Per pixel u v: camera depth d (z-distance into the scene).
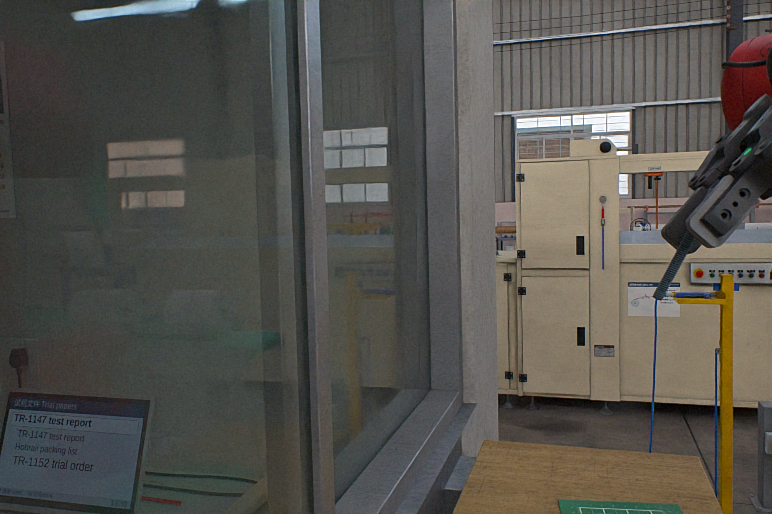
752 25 14.800
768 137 0.372
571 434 3.930
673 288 4.109
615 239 4.135
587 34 15.599
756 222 14.904
